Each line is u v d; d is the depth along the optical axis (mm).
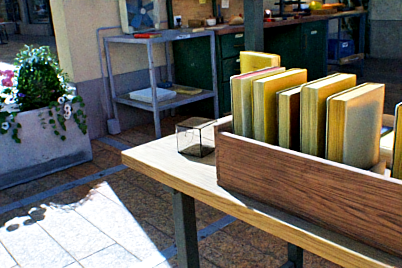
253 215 761
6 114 2600
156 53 3879
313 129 699
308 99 692
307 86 689
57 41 3423
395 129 583
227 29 3465
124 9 3386
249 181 787
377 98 705
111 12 3477
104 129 3620
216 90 3538
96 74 3491
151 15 3760
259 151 747
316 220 689
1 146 2609
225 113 3691
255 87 766
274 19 3976
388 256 597
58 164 2909
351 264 622
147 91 3480
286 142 755
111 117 3647
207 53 3599
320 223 684
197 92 3524
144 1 3680
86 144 3036
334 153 676
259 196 778
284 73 817
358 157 695
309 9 4812
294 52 4339
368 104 684
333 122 661
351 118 651
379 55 6699
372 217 607
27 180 2771
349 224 641
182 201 1027
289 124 729
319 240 658
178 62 3930
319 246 661
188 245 1072
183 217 1040
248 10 1974
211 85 3667
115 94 3632
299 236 688
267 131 774
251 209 762
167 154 1050
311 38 4368
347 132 650
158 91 3454
